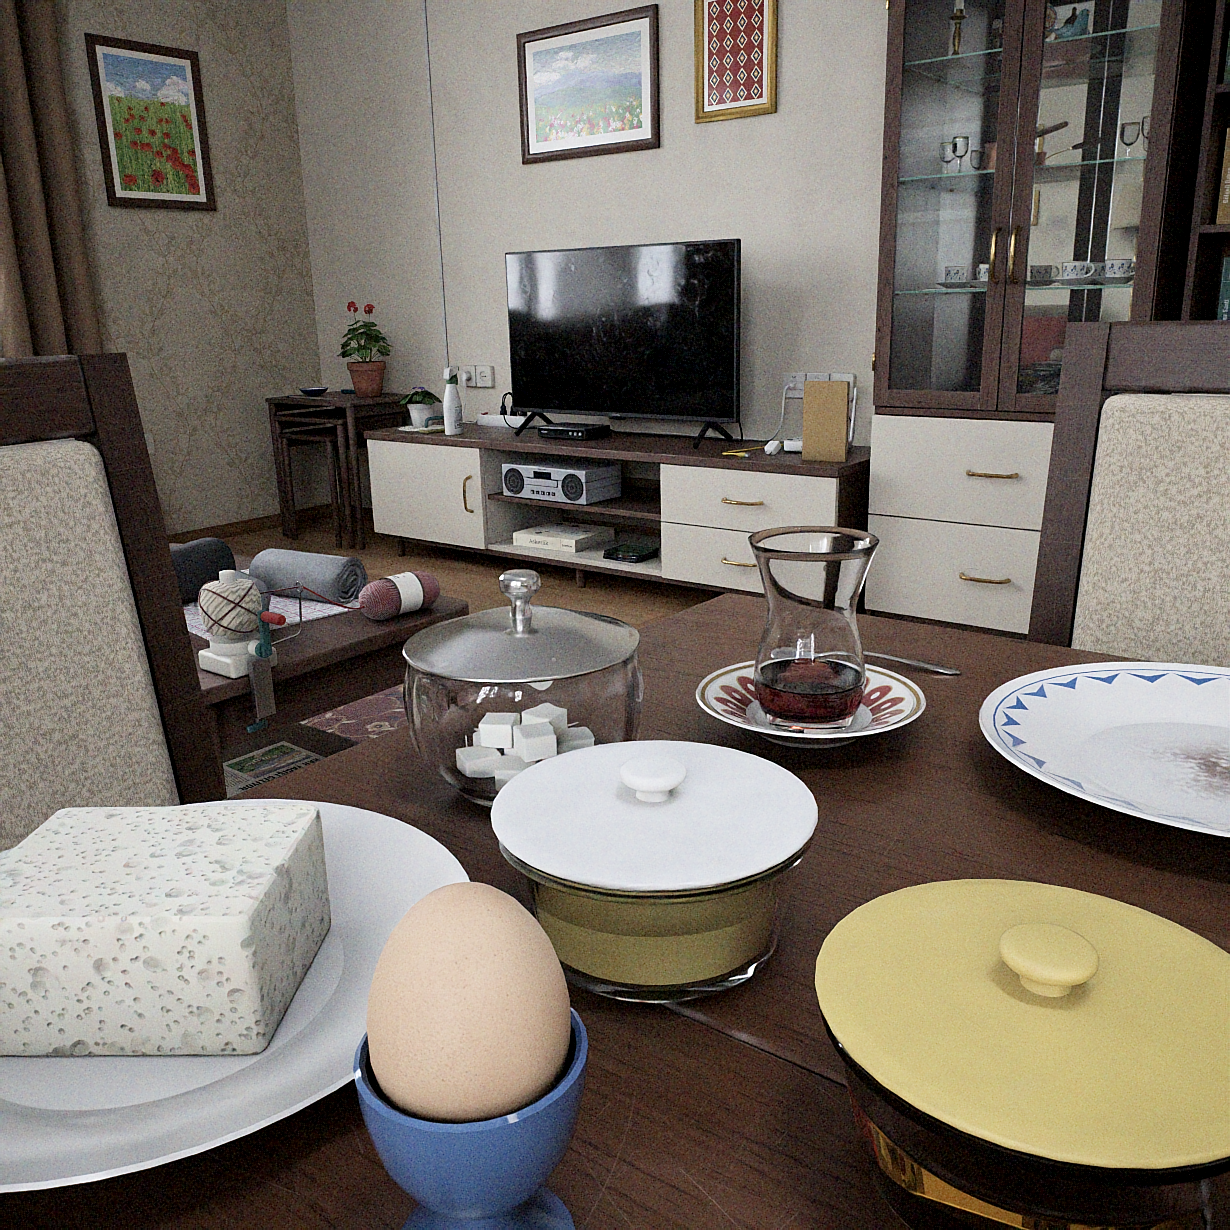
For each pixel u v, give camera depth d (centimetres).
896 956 27.3
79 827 35.5
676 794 36.2
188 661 78.5
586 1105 29.7
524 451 377.8
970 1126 22.0
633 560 368.3
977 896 30.0
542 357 393.2
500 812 35.8
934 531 305.7
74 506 71.1
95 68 409.9
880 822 45.1
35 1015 30.9
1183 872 40.7
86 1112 29.1
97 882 32.0
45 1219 26.4
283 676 166.6
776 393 370.1
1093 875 40.6
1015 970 25.3
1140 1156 21.1
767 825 34.3
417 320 465.6
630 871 31.8
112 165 421.0
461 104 424.1
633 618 346.8
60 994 30.7
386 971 22.2
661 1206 26.3
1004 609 298.6
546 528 404.1
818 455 320.4
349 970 35.0
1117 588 86.1
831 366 355.8
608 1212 26.2
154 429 451.2
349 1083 30.8
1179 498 82.9
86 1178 24.9
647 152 379.0
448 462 402.7
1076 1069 23.2
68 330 415.6
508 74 407.3
